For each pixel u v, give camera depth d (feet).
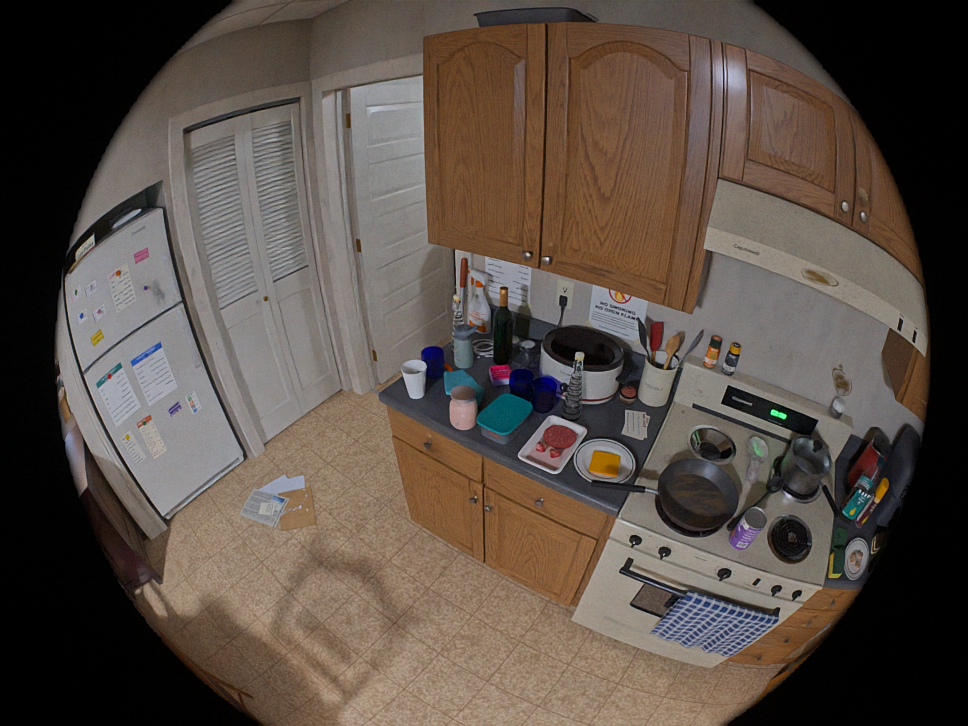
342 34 4.968
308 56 5.517
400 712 3.804
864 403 3.326
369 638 4.831
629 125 2.885
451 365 5.367
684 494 3.547
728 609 2.910
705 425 4.383
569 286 5.160
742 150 2.446
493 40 3.048
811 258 2.207
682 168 2.831
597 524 3.841
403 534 6.496
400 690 4.138
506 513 4.660
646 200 3.139
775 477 3.562
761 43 2.305
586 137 3.145
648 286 3.498
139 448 4.980
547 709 3.922
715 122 2.506
